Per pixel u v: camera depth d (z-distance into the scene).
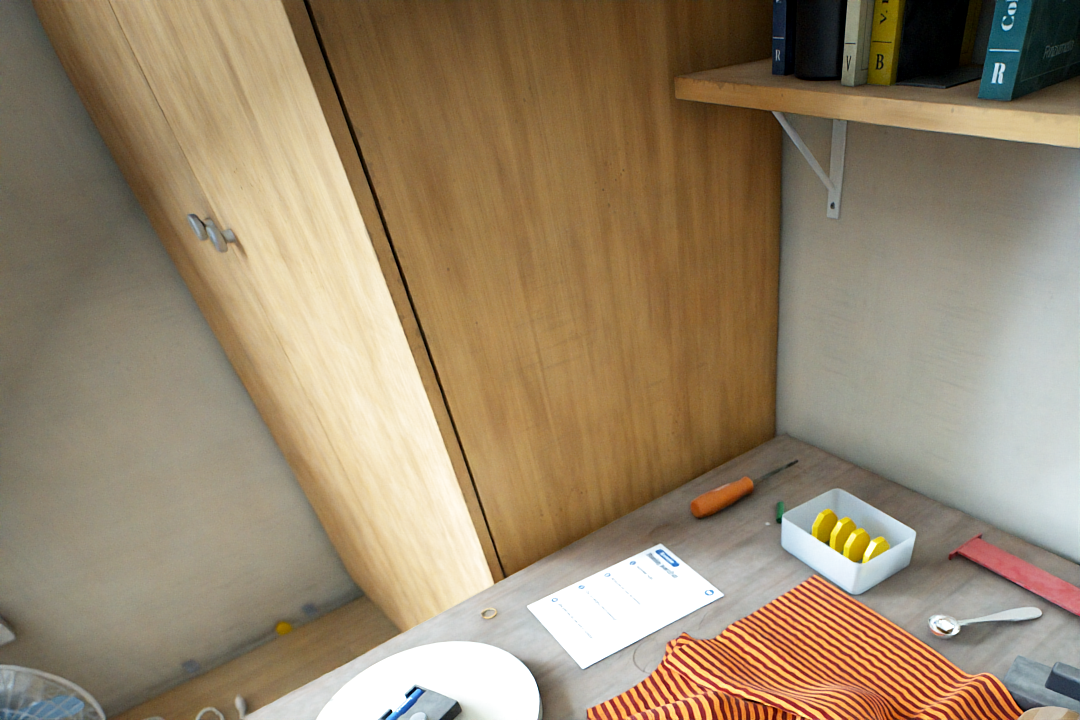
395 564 1.438
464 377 0.792
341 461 1.287
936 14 0.644
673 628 0.850
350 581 2.092
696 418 1.072
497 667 0.789
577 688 0.790
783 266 1.021
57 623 1.653
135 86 0.953
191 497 1.698
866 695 0.725
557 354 0.856
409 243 0.684
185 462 1.652
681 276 0.917
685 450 1.093
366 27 0.584
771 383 1.144
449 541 1.034
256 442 1.729
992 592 0.871
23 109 1.226
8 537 1.514
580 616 0.870
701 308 0.966
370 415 0.983
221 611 1.885
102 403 1.499
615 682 0.793
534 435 0.895
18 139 1.241
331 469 1.397
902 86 0.649
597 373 0.909
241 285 1.121
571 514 1.007
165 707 1.847
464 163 0.681
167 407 1.575
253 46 0.623
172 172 1.053
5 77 1.191
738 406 1.121
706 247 0.919
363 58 0.592
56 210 1.316
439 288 0.724
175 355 1.538
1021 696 0.727
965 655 0.799
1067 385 0.818
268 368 1.316
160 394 1.555
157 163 1.089
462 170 0.683
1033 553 0.920
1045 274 0.772
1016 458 0.916
